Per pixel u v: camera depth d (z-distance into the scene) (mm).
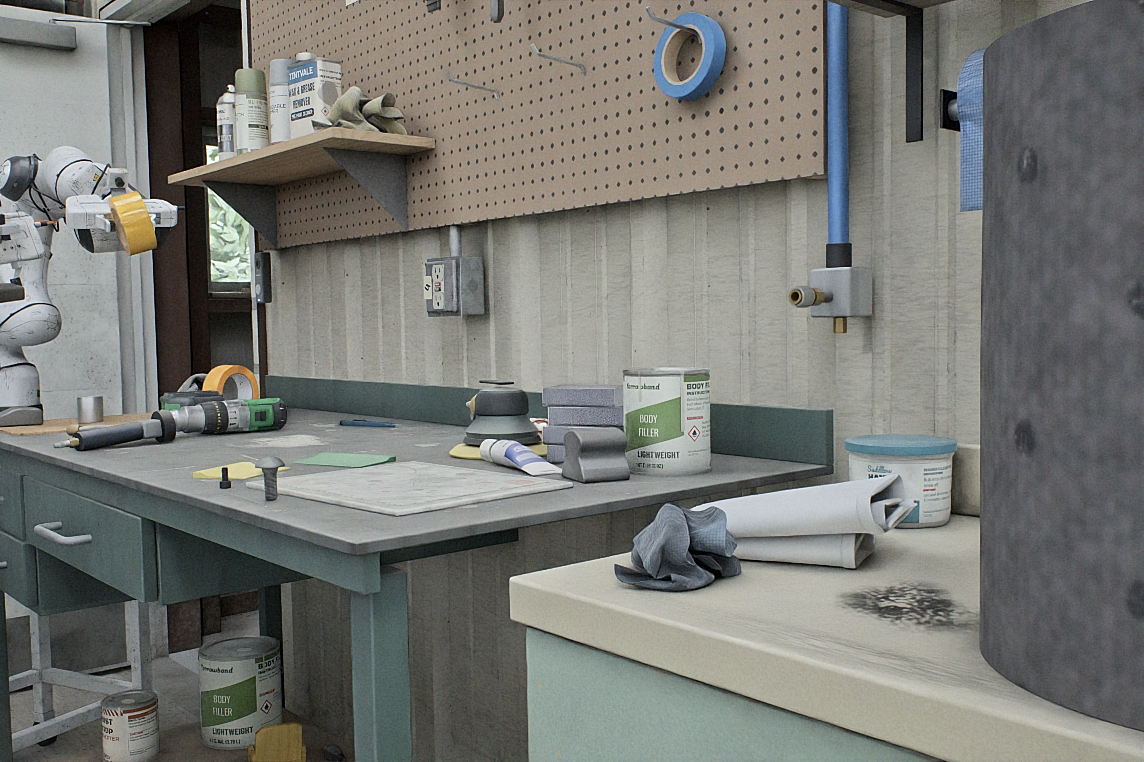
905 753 688
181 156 3618
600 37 1633
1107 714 606
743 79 1430
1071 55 607
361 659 1002
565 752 947
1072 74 607
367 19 2132
